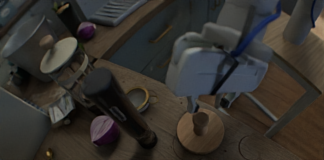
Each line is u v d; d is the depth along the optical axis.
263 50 0.158
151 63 0.757
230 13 0.164
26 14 0.384
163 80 0.957
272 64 1.479
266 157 0.368
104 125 0.354
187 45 0.181
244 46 0.153
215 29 0.153
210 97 1.404
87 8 0.458
